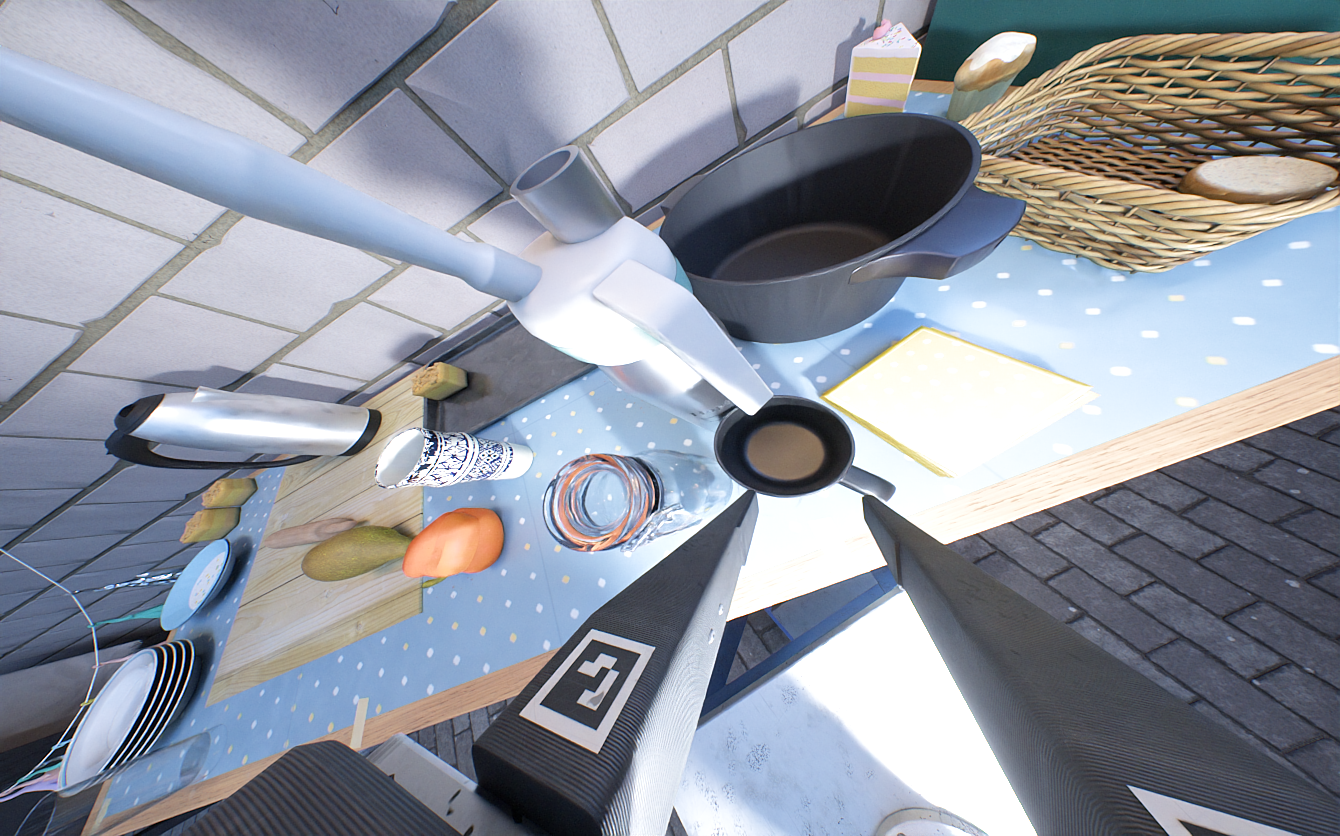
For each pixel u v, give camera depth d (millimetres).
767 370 288
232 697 367
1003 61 279
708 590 62
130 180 273
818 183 287
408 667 294
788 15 341
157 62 230
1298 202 145
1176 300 197
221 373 457
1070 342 209
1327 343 166
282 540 401
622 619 53
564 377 394
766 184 293
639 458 153
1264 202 190
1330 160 190
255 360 459
